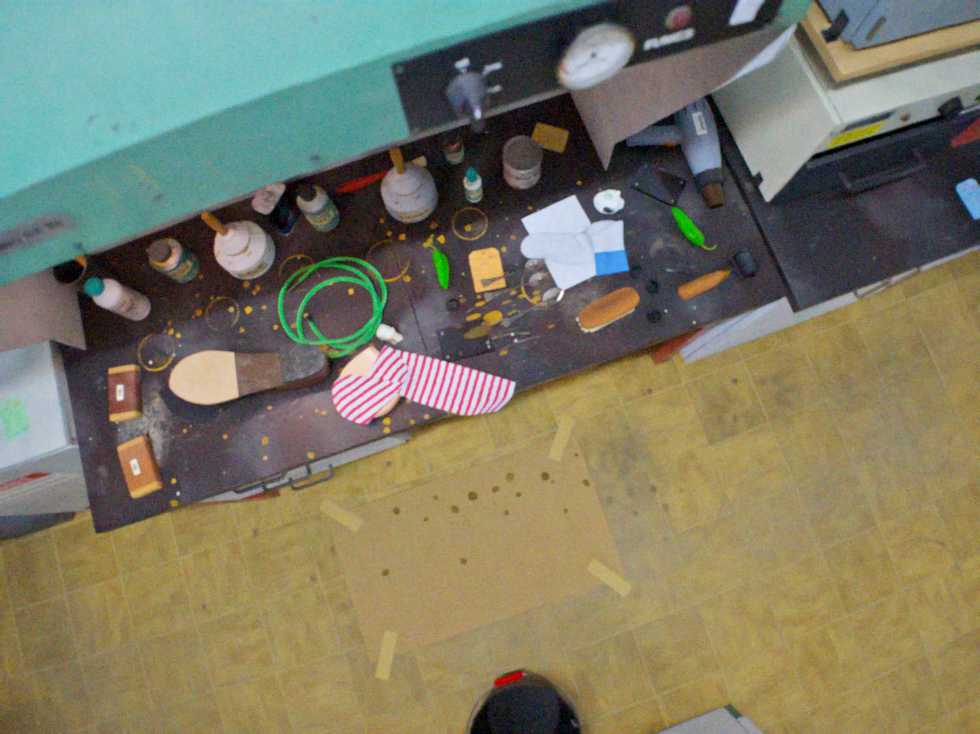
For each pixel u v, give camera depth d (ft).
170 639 6.206
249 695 6.058
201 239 3.992
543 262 3.807
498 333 3.773
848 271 3.779
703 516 6.300
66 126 1.252
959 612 5.945
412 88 1.446
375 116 1.517
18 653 6.205
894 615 5.979
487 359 3.740
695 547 6.234
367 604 6.216
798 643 5.972
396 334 3.640
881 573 6.083
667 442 6.485
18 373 3.835
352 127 1.527
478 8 1.311
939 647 5.878
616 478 6.418
